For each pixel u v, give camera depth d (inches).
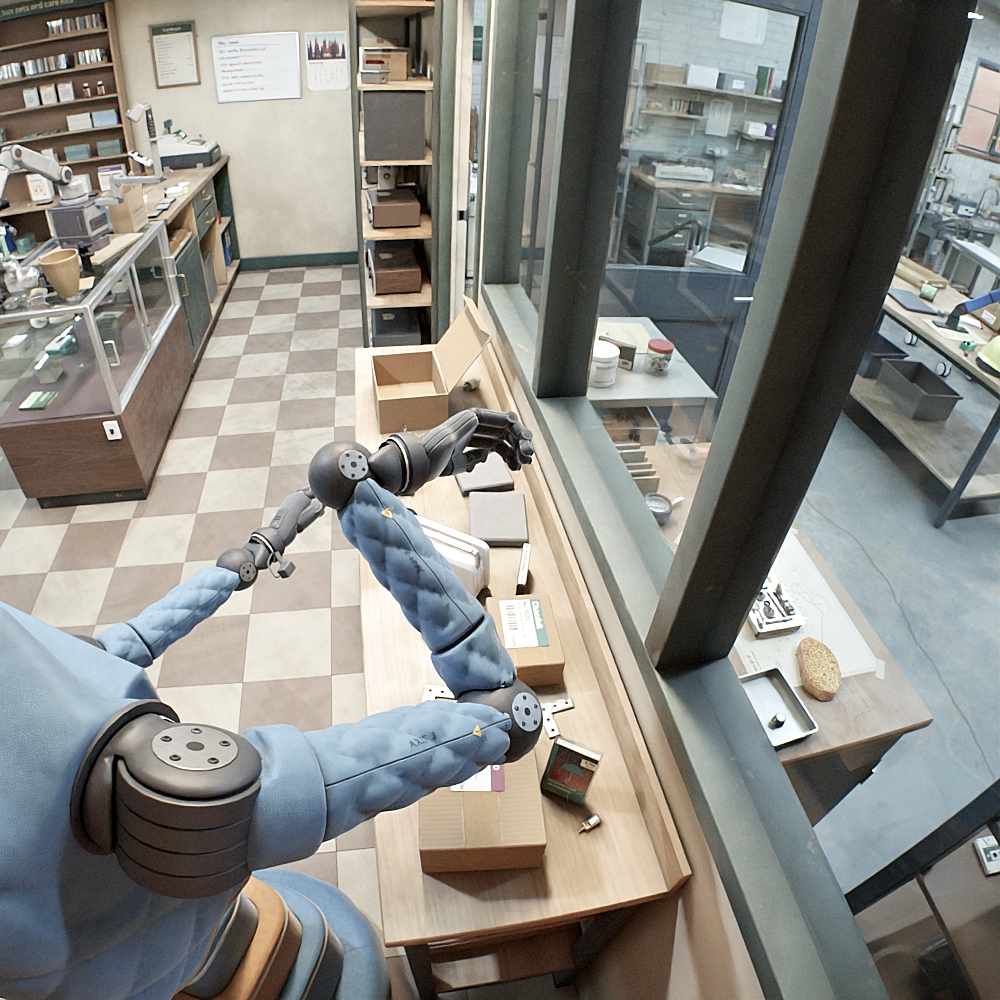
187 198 127.34
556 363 50.59
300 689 78.62
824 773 43.50
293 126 166.43
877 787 70.12
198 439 119.41
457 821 29.58
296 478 111.46
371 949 50.55
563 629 43.80
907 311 112.82
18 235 166.18
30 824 13.33
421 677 40.17
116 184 92.08
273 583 92.18
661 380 66.45
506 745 23.18
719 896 26.04
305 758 17.28
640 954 36.26
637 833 32.74
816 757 39.24
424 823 29.40
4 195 157.27
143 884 14.24
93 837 14.65
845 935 21.73
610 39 35.07
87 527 98.65
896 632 89.92
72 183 89.81
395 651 41.62
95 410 93.00
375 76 98.95
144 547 96.06
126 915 16.65
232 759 15.88
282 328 158.80
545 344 49.27
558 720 38.23
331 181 179.37
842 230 17.76
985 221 214.49
